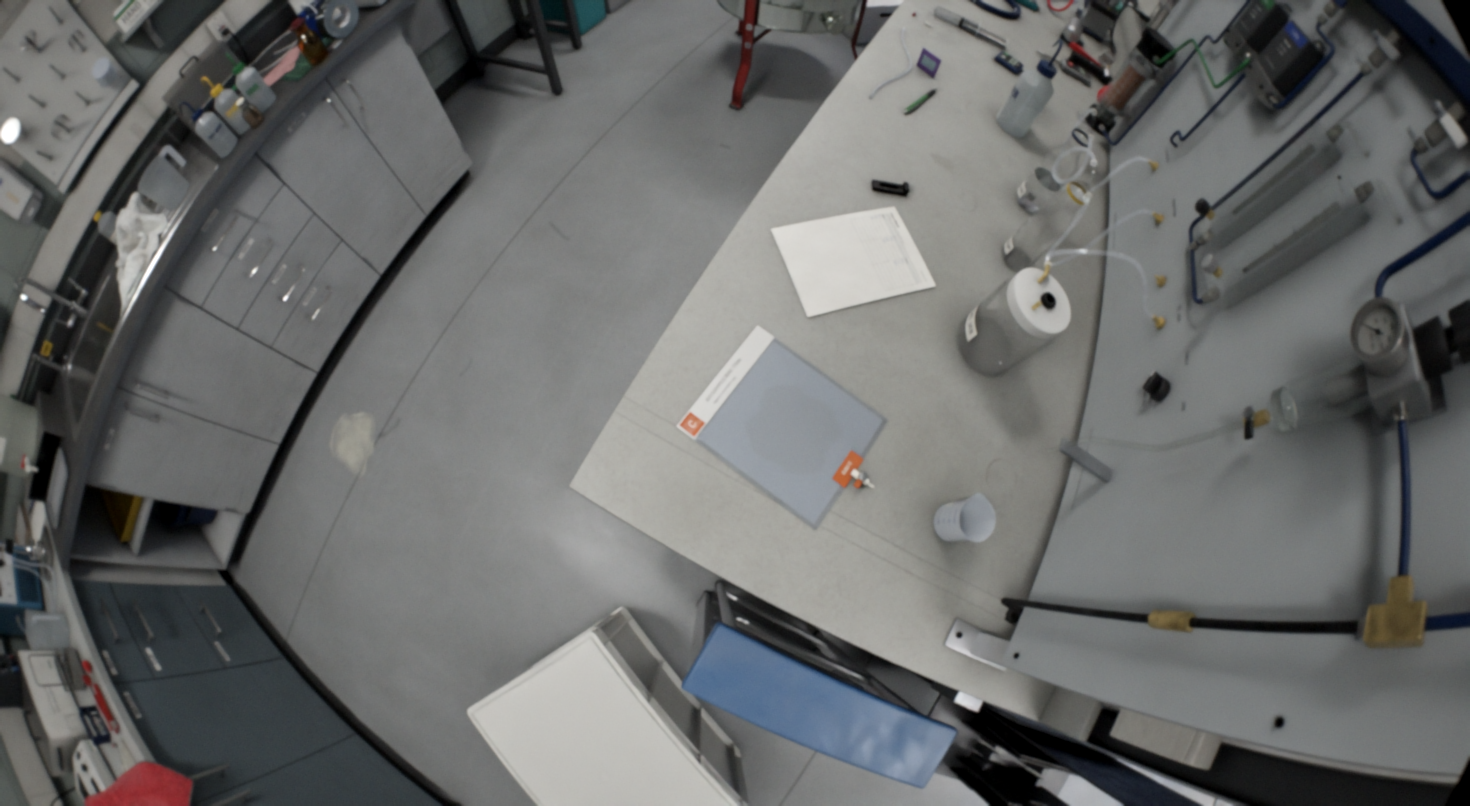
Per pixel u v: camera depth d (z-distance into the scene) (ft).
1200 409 1.009
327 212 3.790
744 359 2.005
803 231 2.182
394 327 5.180
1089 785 3.792
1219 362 0.972
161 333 2.381
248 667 3.065
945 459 1.919
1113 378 1.569
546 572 4.512
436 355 5.092
